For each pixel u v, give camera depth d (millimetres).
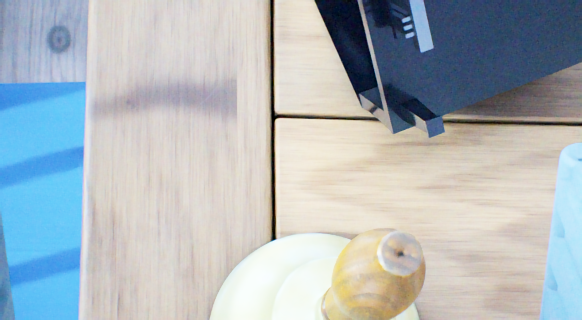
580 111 555
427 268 527
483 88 515
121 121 524
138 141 523
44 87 828
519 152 546
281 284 466
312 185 529
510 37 512
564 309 117
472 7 502
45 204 807
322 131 536
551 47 520
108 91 527
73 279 798
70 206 809
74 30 1317
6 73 1295
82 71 1307
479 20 505
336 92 541
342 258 383
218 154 527
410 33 474
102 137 521
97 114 524
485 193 539
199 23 540
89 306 503
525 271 533
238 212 521
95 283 505
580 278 111
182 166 523
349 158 535
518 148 547
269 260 506
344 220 527
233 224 520
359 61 544
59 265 799
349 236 526
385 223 529
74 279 798
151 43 535
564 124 558
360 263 371
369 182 533
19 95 824
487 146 545
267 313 470
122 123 524
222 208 521
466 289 527
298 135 534
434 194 536
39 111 823
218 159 526
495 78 515
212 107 531
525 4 510
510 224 537
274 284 482
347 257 379
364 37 547
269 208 524
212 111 531
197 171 523
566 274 113
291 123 535
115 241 511
